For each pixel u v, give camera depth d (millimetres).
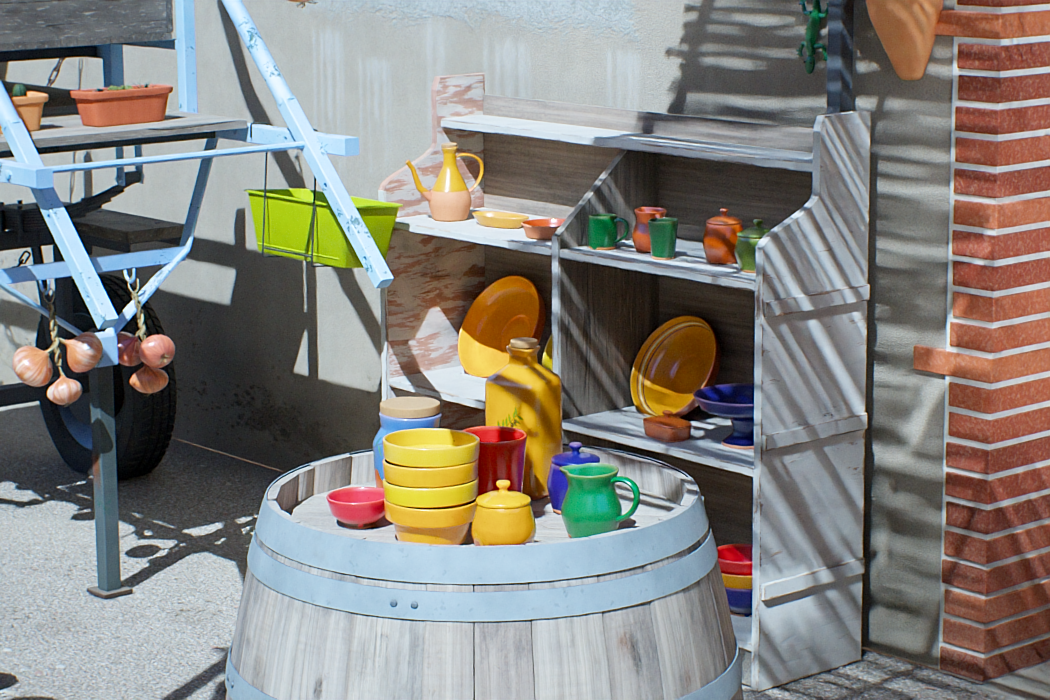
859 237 5425
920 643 5582
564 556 3214
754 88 5743
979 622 5438
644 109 6022
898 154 5447
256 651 3358
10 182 5431
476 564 3195
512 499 3266
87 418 7310
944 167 5357
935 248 5404
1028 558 5489
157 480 7270
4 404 7109
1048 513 5510
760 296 5260
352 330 7015
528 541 3273
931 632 5554
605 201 5795
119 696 5429
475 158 6171
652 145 5703
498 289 6343
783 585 5406
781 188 5606
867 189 5420
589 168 6072
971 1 5225
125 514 6907
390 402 3566
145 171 7705
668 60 5940
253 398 7421
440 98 6251
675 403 5828
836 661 5570
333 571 3257
